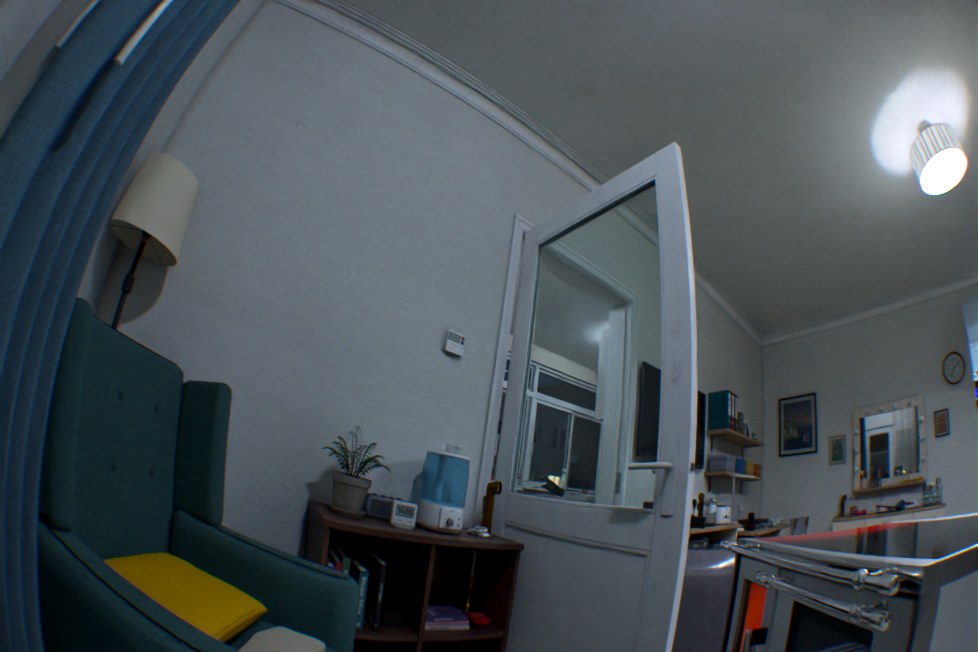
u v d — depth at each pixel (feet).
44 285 0.871
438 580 4.907
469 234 6.428
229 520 3.630
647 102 6.451
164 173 3.036
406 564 4.365
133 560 1.779
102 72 0.942
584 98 6.728
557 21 5.413
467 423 5.760
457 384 5.791
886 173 5.446
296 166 4.911
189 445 3.157
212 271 4.049
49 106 0.644
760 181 7.261
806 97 5.052
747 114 5.930
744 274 10.533
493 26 5.689
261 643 1.954
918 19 2.502
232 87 4.430
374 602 3.660
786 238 8.581
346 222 5.237
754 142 6.428
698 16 4.641
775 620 1.690
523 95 6.938
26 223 0.717
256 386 4.172
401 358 5.365
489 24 5.663
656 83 6.027
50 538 0.995
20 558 0.606
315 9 5.314
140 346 2.699
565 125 7.419
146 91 1.331
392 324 5.381
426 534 4.063
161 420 2.924
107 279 3.159
